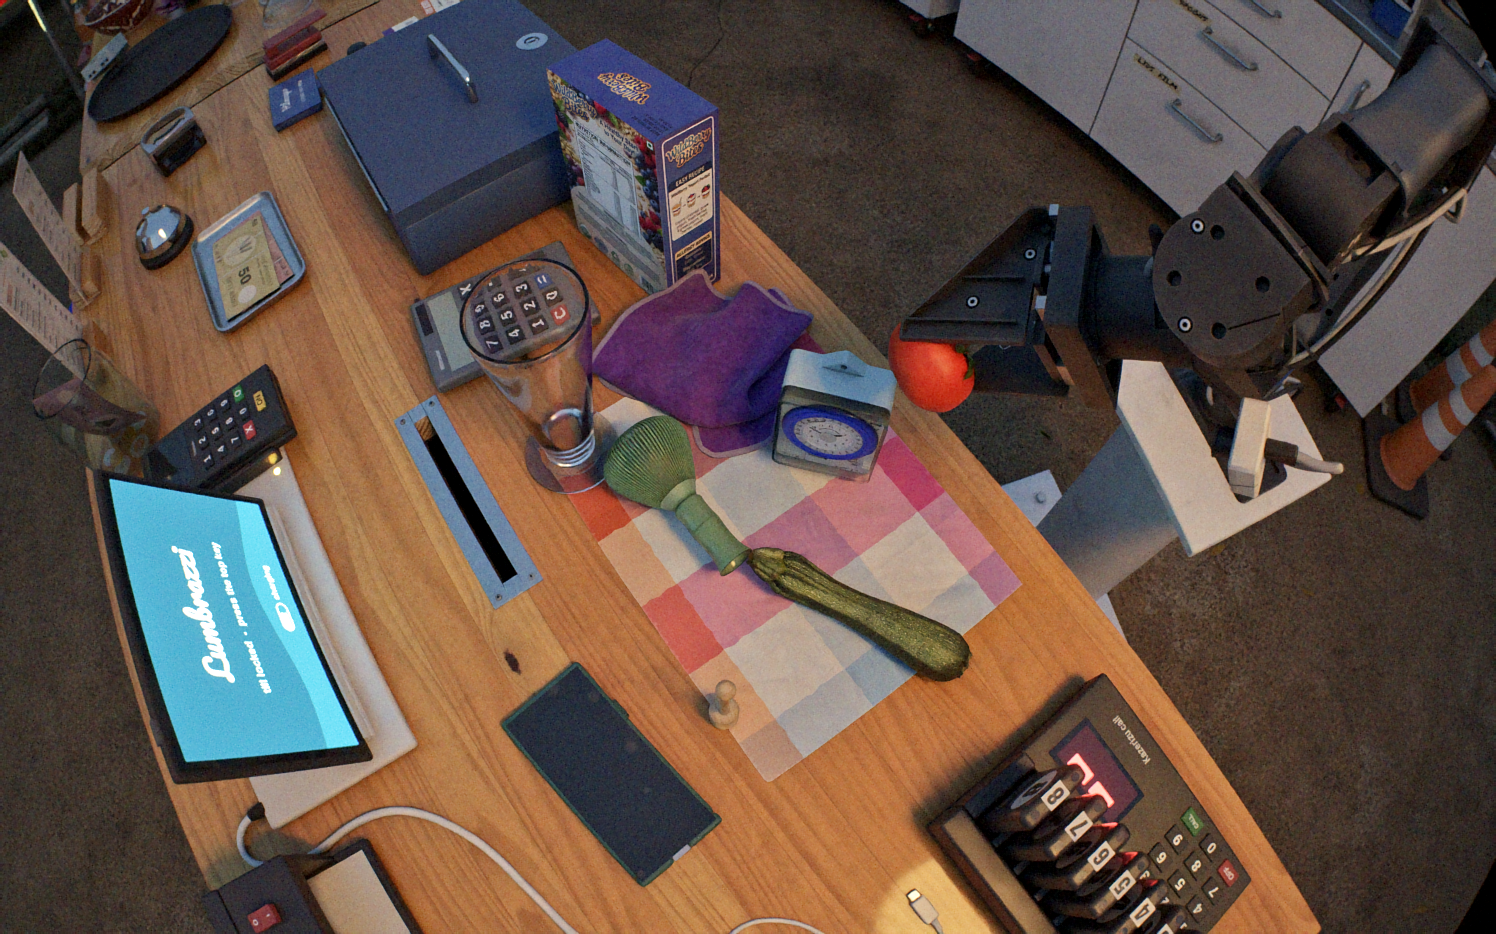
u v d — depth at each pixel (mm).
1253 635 1284
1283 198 282
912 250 1709
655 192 564
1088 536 827
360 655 550
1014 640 559
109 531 426
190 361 695
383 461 637
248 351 696
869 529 601
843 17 2164
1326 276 255
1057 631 560
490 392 664
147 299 741
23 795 1132
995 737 527
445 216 680
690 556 594
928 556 590
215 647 450
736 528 604
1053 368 396
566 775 514
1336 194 256
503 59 741
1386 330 1185
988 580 580
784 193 1791
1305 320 469
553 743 525
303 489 626
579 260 727
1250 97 1227
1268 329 245
